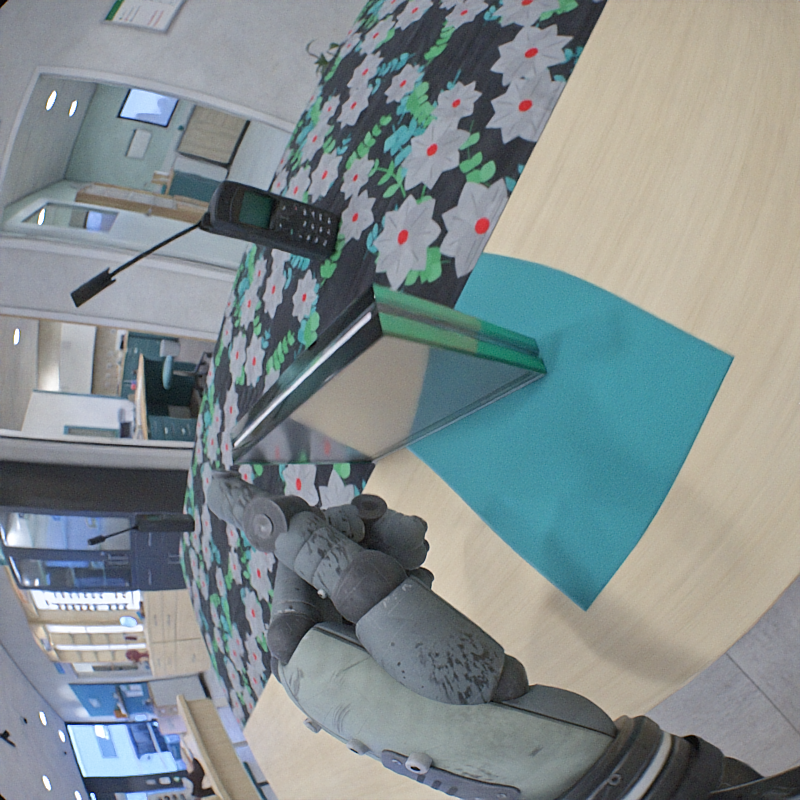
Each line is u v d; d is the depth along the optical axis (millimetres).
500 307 246
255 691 531
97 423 3622
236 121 4448
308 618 106
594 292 199
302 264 459
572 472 203
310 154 493
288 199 360
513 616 218
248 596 533
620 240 187
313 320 423
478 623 237
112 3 809
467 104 275
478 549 244
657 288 172
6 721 1435
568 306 211
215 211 313
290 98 1731
